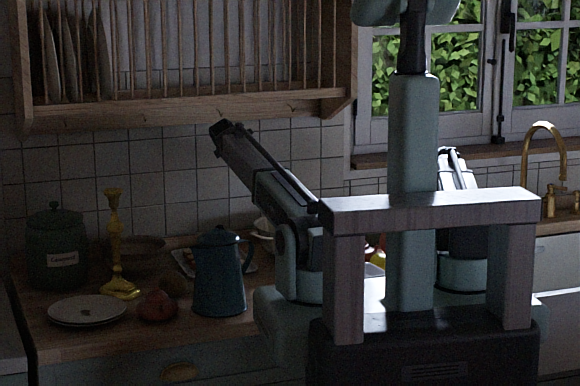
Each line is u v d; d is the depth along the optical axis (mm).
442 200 1984
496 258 2065
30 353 2600
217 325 2585
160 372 2593
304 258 2159
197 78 2853
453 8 2068
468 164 3499
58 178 3005
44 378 2480
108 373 2544
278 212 2296
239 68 3075
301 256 2152
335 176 3321
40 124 2928
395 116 2055
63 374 2495
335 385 1995
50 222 2786
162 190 3126
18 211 2987
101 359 2521
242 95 2904
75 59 2951
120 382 2561
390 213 1930
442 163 2632
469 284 2246
